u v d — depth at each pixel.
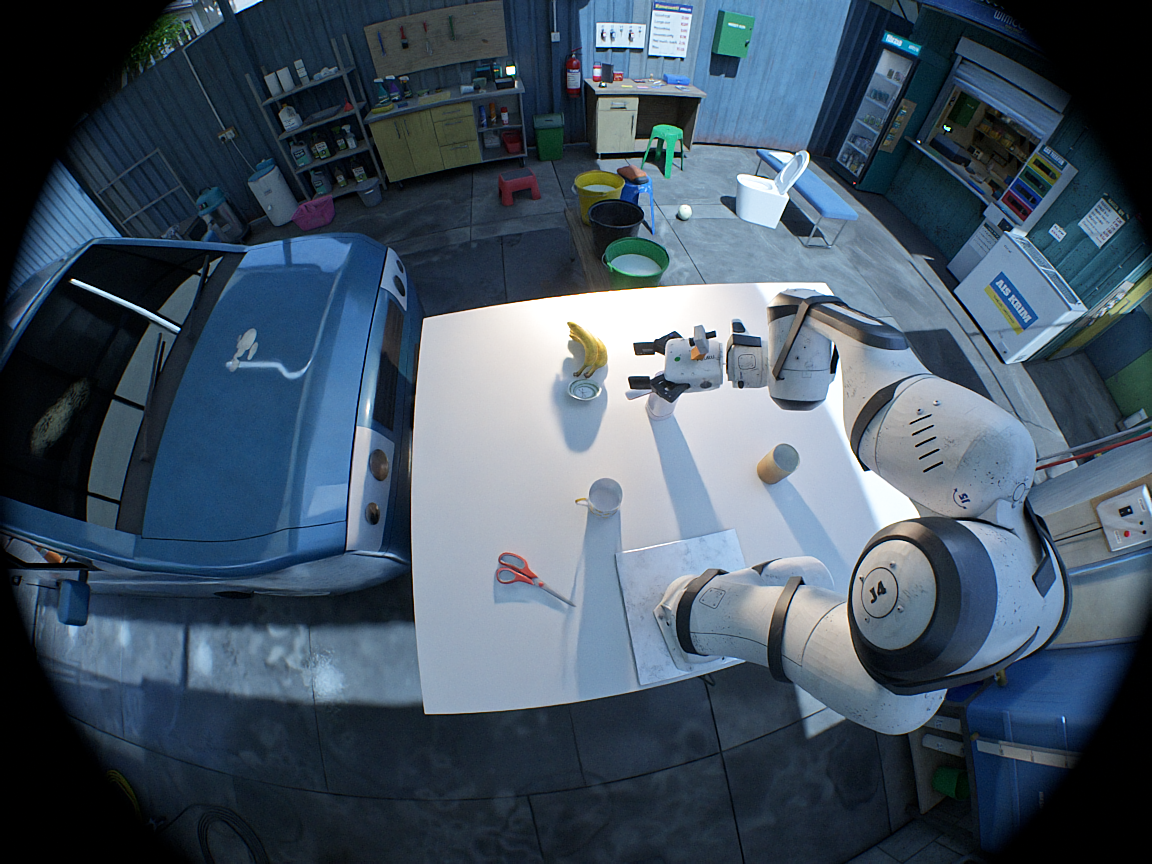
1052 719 0.439
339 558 0.902
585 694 0.687
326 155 2.650
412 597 1.484
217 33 1.335
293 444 0.876
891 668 0.153
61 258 0.635
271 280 1.143
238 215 2.720
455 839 0.982
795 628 0.303
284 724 1.142
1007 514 0.157
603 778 1.146
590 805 1.088
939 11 1.543
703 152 3.555
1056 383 2.168
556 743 1.218
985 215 2.094
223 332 0.985
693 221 2.787
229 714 1.109
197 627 1.290
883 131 2.677
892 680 0.163
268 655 1.289
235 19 1.302
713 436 0.973
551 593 0.784
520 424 0.986
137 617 1.238
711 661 0.666
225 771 0.954
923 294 2.550
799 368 0.459
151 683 1.077
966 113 2.611
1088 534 0.660
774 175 3.384
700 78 2.935
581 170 3.208
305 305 1.113
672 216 2.812
